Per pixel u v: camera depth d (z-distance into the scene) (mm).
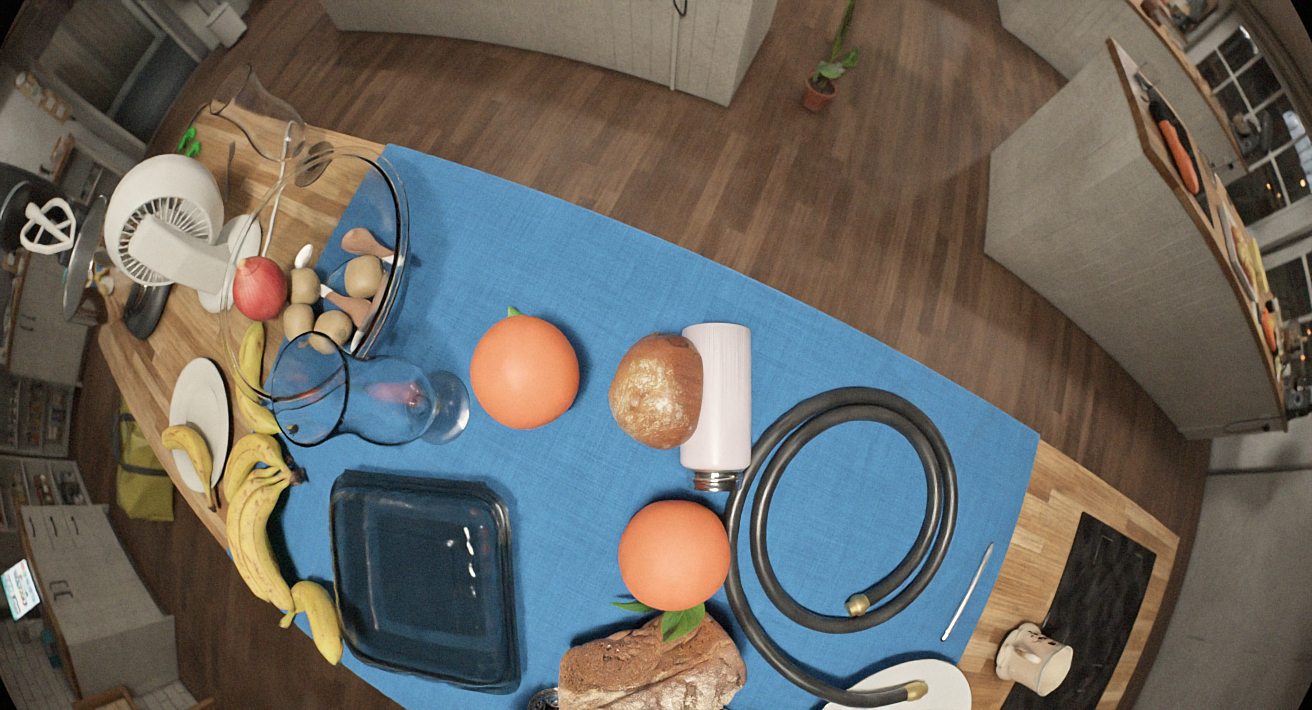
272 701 1078
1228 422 913
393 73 1558
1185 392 1115
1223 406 898
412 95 1531
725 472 358
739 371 369
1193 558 1164
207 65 1688
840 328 440
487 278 442
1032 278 1391
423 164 465
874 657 383
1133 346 1229
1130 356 1294
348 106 1530
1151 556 387
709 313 440
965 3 1775
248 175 469
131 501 911
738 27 1123
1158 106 538
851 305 1404
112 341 418
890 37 1646
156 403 406
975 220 1480
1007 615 388
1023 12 1547
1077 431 1346
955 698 352
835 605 394
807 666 382
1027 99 1643
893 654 383
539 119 1502
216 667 1070
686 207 1447
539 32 1439
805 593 396
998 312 1417
